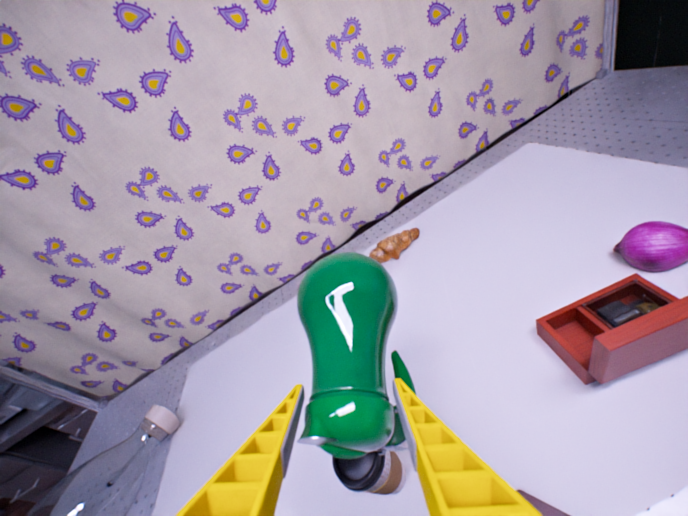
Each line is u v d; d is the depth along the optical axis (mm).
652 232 351
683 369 293
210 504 95
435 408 391
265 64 577
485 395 371
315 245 826
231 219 703
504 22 646
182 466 547
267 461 108
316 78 600
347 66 619
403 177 800
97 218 630
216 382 677
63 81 496
